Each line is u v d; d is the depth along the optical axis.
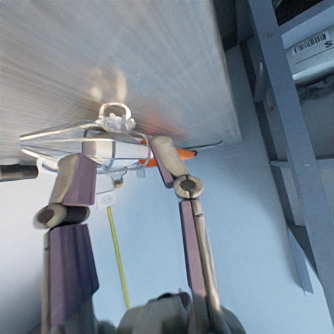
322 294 0.525
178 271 0.778
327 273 0.264
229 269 0.750
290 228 0.526
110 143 0.110
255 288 0.676
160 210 0.758
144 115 0.114
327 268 0.263
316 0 0.397
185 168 0.051
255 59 0.583
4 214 0.293
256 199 0.634
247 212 0.663
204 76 0.074
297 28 0.262
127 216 0.562
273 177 0.567
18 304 0.284
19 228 0.307
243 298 0.718
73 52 0.051
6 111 0.083
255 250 0.658
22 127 0.108
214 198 0.763
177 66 0.064
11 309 0.275
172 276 0.723
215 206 0.764
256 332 0.694
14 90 0.066
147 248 0.617
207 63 0.065
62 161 0.059
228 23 0.582
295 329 0.590
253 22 0.303
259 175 0.616
